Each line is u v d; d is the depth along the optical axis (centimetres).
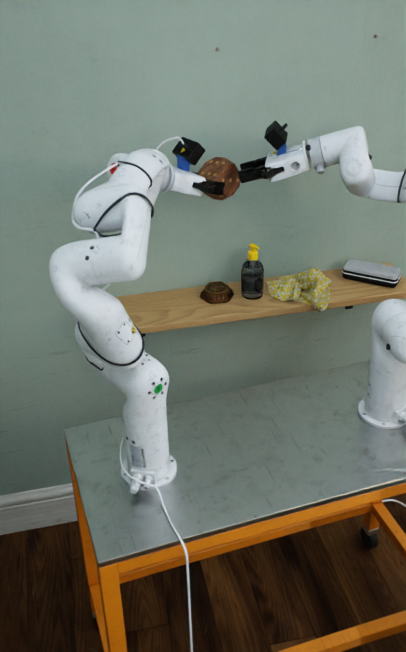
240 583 229.9
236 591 227.5
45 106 180.2
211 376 234.6
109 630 157.3
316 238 215.7
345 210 212.8
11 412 225.7
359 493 161.2
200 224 205.4
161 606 223.7
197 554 214.5
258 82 187.9
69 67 176.7
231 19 178.7
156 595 227.0
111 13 172.4
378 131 202.0
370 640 193.2
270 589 227.9
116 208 134.5
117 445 174.5
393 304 166.0
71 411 230.3
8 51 172.2
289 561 236.5
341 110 196.6
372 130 201.5
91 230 136.4
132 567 150.1
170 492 161.3
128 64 179.1
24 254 199.2
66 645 214.0
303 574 232.2
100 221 135.3
